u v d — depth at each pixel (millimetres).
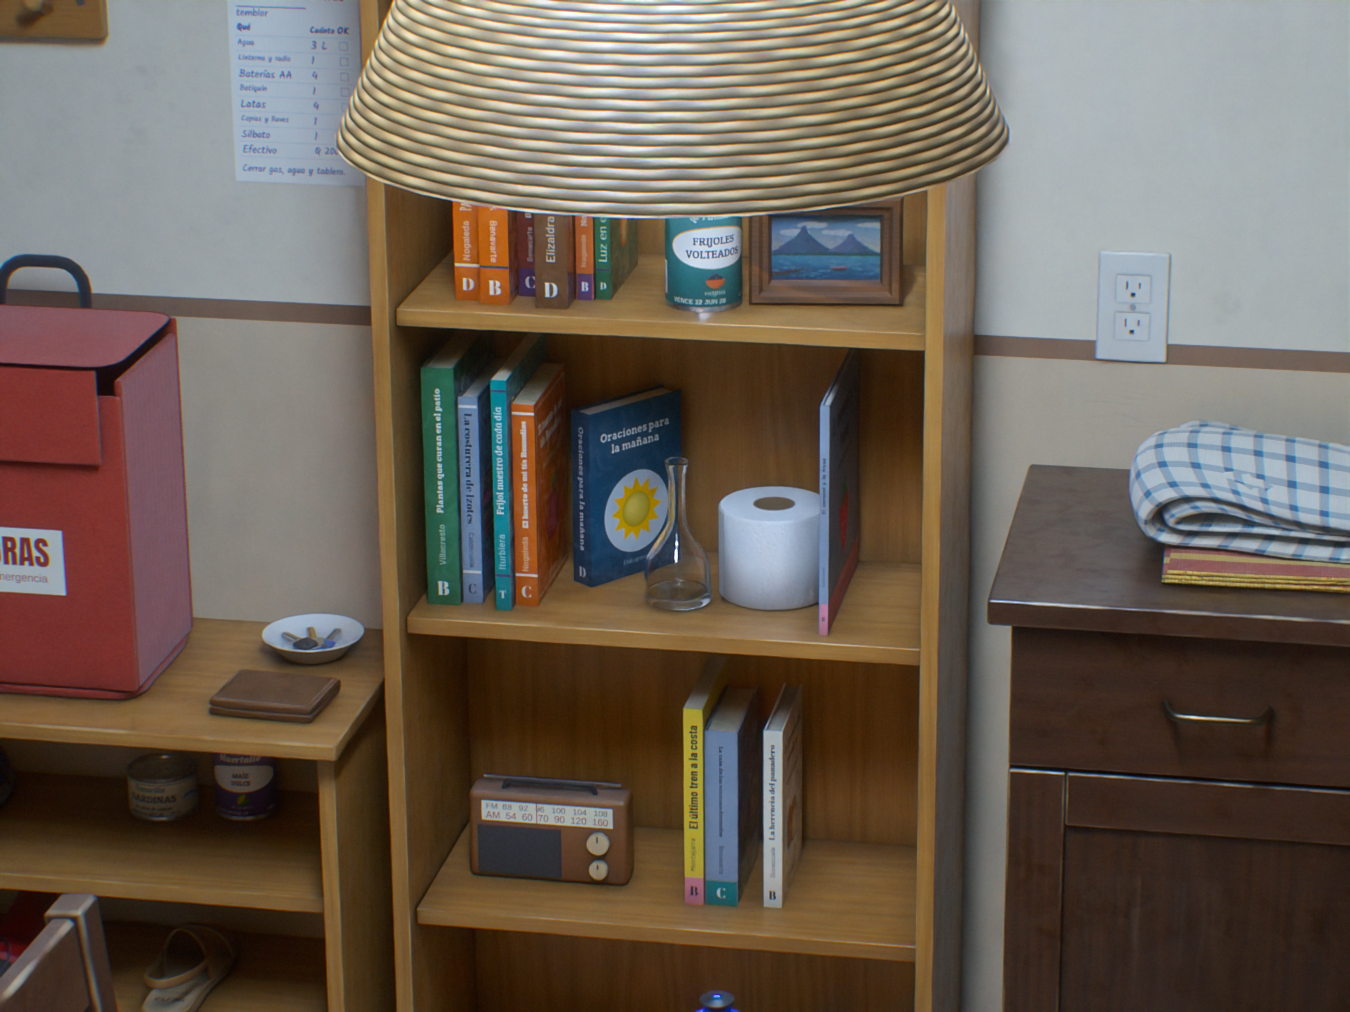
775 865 3704
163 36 3734
